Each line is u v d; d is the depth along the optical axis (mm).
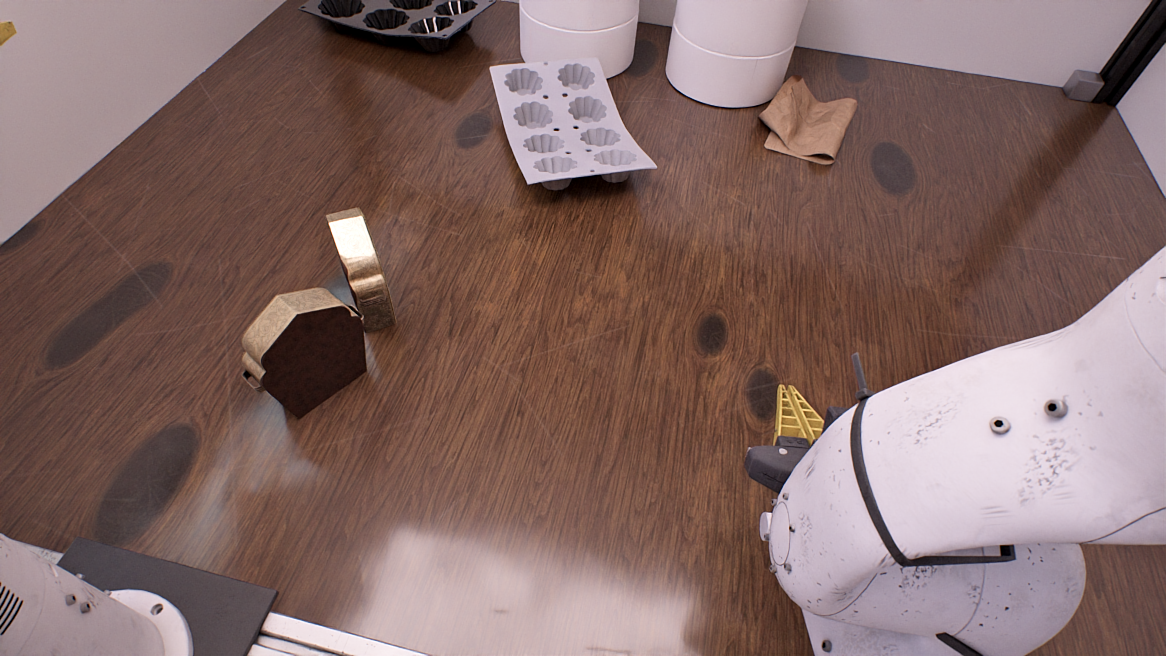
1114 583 587
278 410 661
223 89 1019
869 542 254
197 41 1023
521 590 560
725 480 634
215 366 691
